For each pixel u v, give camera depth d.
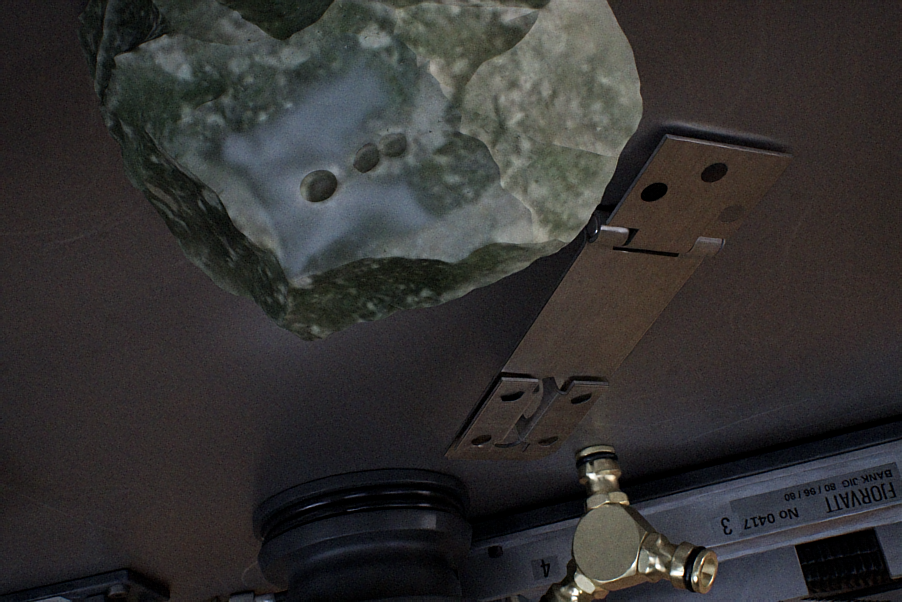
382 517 0.421
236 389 0.348
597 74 0.168
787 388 0.420
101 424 0.355
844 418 0.461
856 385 0.429
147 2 0.182
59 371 0.319
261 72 0.167
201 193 0.182
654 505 0.479
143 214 0.258
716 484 0.475
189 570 0.506
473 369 0.362
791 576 0.562
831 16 0.234
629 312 0.316
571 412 0.348
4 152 0.231
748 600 0.563
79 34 0.201
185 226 0.200
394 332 0.330
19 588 0.491
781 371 0.404
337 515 0.423
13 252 0.263
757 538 0.472
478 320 0.331
